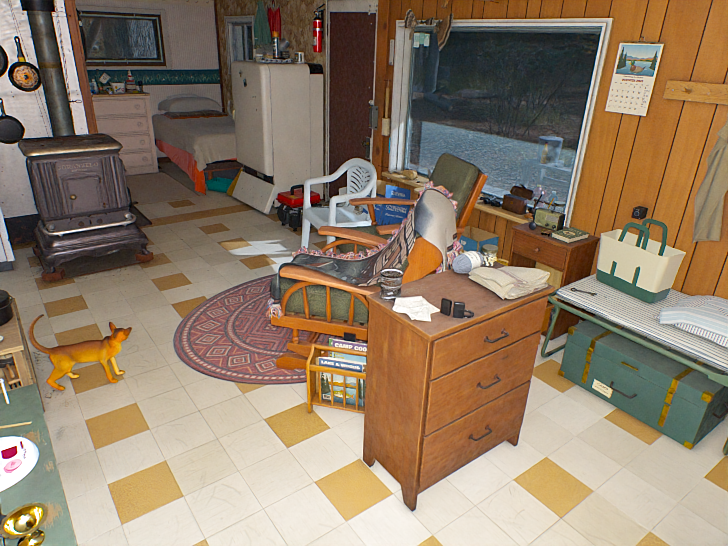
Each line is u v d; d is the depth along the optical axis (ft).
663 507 6.659
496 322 6.003
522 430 7.903
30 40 12.682
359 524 6.285
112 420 7.825
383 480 6.923
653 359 8.060
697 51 8.320
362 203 11.598
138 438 7.496
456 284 6.487
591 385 8.768
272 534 6.122
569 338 8.916
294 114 16.676
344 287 7.838
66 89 12.746
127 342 9.795
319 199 15.752
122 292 11.658
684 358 7.410
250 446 7.419
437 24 12.314
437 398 5.830
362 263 9.182
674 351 8.292
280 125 16.520
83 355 8.328
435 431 6.084
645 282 8.544
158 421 7.836
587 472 7.166
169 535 6.067
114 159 12.429
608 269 9.108
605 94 9.666
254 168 17.484
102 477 6.822
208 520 6.271
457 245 8.483
